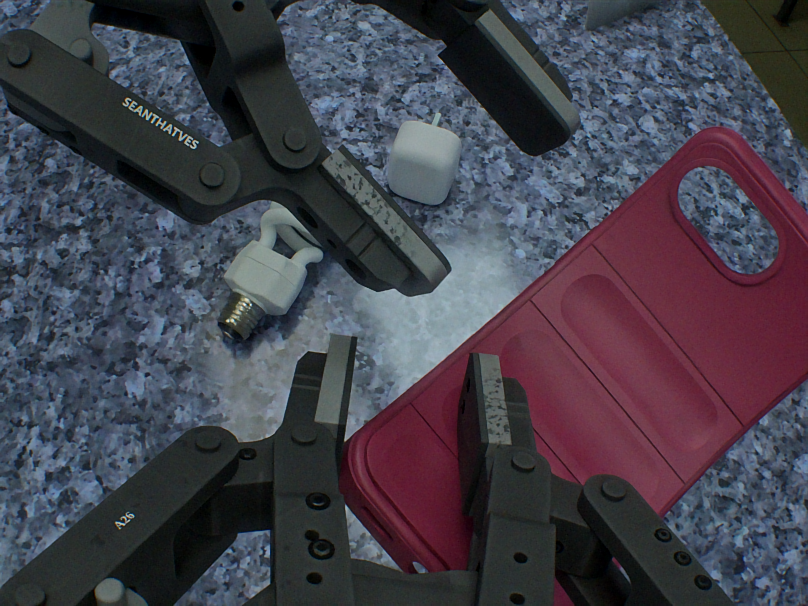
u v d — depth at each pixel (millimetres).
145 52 676
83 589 106
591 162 647
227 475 138
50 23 144
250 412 502
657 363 209
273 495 134
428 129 566
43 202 577
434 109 663
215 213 158
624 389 208
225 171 148
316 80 670
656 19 772
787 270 194
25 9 704
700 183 648
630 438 205
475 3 173
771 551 476
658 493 202
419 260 163
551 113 179
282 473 137
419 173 569
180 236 570
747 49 2077
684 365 207
